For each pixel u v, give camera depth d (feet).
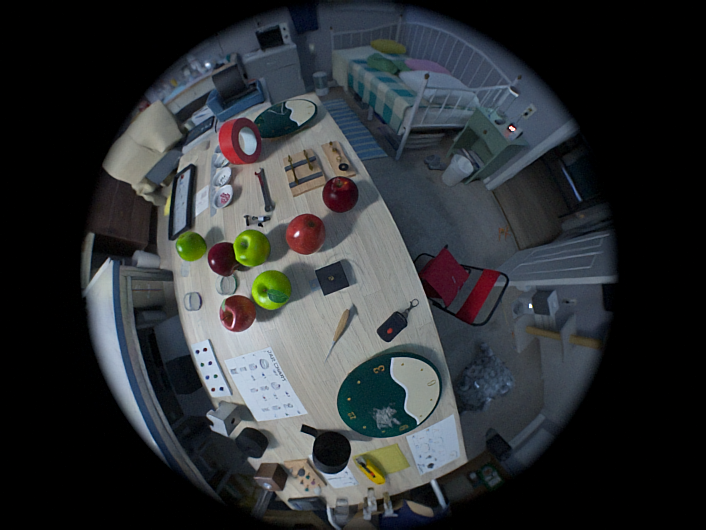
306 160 1.064
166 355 2.417
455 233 3.645
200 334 0.929
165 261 3.542
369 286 0.992
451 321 3.338
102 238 1.695
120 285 0.580
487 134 2.290
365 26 2.332
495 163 2.766
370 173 3.866
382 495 0.688
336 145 1.116
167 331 2.518
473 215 3.732
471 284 3.460
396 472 0.748
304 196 1.079
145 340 2.816
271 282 0.782
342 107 4.344
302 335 0.948
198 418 2.779
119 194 2.084
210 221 1.063
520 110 1.706
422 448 0.790
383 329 0.918
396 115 2.767
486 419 2.826
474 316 1.798
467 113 2.512
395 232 1.041
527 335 3.102
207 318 0.950
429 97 2.144
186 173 1.133
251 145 1.051
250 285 0.990
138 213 2.822
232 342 0.930
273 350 0.930
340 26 2.248
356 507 0.877
